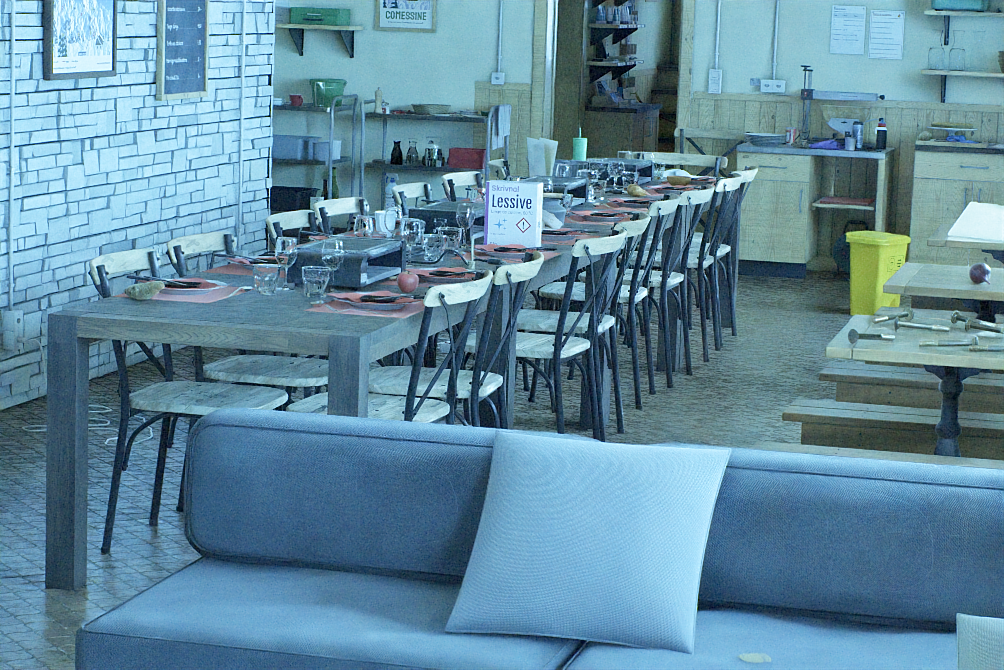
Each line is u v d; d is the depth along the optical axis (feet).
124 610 16.368
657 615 15.736
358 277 24.375
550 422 31.893
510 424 26.721
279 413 17.734
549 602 15.885
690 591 15.889
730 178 37.310
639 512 16.131
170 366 24.778
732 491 16.631
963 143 47.993
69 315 21.971
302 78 53.237
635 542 15.985
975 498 16.261
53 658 20.074
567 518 16.154
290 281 24.561
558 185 34.036
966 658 12.909
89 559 23.516
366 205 31.595
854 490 16.427
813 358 38.427
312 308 23.018
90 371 33.808
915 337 23.134
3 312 31.012
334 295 23.335
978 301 28.347
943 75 49.475
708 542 16.642
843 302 45.698
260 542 17.449
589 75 58.071
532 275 25.124
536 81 51.891
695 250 39.333
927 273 28.667
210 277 25.127
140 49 34.799
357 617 16.318
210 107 37.453
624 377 35.870
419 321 23.062
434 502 17.132
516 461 16.633
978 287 27.431
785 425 32.305
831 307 44.890
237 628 15.956
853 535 16.404
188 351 36.828
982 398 26.761
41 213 31.909
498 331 26.153
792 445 22.675
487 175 50.604
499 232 28.796
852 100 50.291
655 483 16.273
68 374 22.043
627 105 58.677
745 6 50.627
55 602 21.860
